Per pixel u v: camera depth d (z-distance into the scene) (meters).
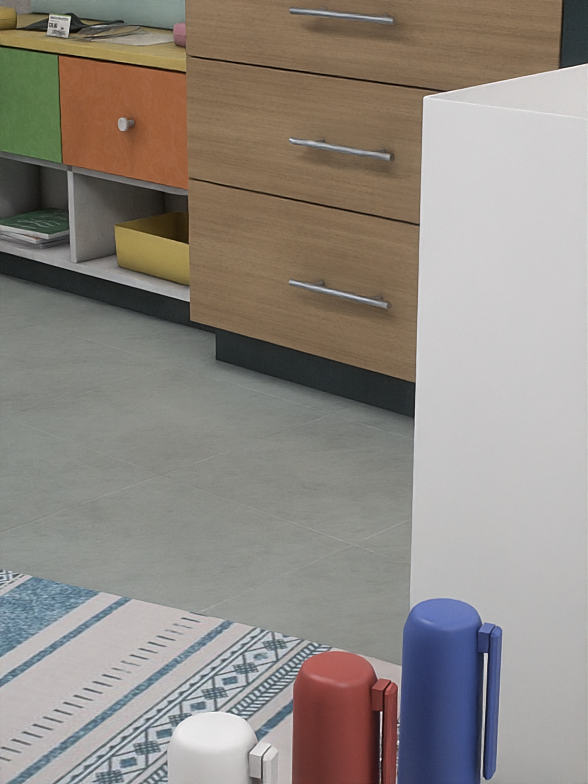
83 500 2.656
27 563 2.435
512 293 0.390
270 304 3.101
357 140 2.871
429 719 0.315
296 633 2.232
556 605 0.403
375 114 2.832
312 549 2.484
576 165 0.371
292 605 2.310
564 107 0.440
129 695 2.068
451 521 0.417
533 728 0.416
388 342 2.929
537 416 0.393
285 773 1.902
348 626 2.251
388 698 0.291
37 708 2.037
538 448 0.395
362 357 2.978
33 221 3.892
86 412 3.041
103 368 3.279
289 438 2.920
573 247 0.376
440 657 0.311
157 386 3.178
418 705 0.315
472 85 2.685
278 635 2.219
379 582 2.379
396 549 2.485
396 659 2.165
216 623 2.251
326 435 2.934
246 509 2.625
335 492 2.691
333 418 3.016
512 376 0.395
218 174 3.115
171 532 2.541
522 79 0.422
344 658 0.297
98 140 3.502
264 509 2.625
